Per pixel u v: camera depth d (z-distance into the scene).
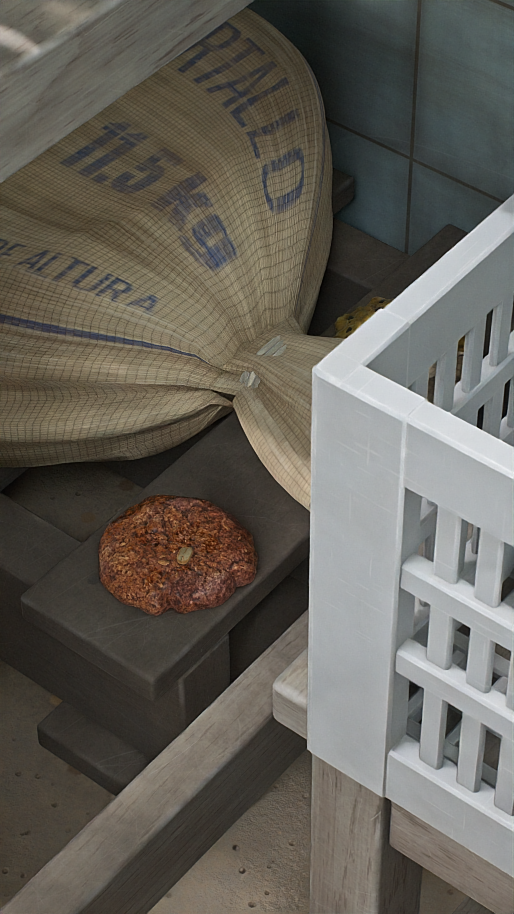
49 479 1.510
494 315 0.762
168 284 1.260
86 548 1.280
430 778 0.776
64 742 1.331
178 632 1.236
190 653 1.232
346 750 0.800
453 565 0.701
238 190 1.290
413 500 0.698
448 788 0.773
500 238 0.725
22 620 1.322
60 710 1.347
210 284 1.274
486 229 0.728
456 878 0.879
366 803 0.880
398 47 1.458
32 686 1.385
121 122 1.319
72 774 1.338
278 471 1.237
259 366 1.285
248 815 1.317
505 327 0.769
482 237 0.725
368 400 0.673
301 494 1.222
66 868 1.054
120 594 1.243
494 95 1.427
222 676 1.280
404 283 1.440
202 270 1.271
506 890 0.860
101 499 1.497
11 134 0.704
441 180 1.505
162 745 1.299
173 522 1.271
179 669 1.231
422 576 0.711
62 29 0.705
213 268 1.275
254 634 1.388
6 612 1.329
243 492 1.310
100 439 1.309
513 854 0.769
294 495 1.228
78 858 1.058
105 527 1.292
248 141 1.307
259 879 1.285
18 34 0.703
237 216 1.287
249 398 1.284
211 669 1.264
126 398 1.284
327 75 1.517
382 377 0.679
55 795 1.327
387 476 0.688
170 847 1.090
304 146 1.330
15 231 1.247
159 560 1.248
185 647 1.229
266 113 1.329
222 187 1.286
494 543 0.681
